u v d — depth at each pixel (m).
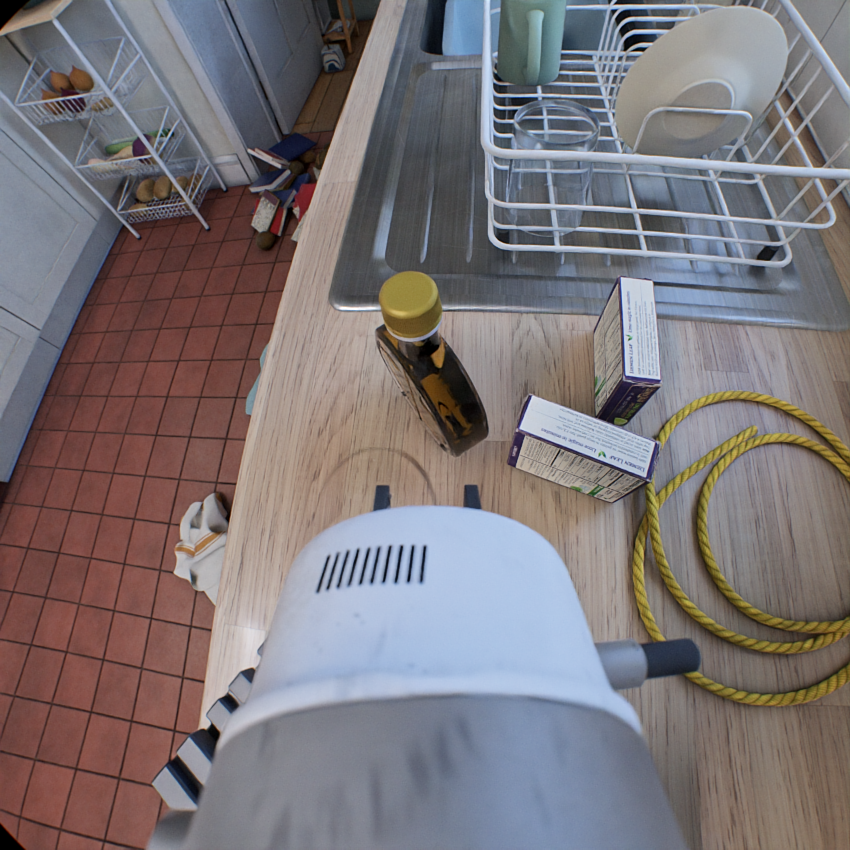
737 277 0.366
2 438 1.349
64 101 1.192
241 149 1.654
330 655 0.066
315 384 0.354
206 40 1.318
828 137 0.410
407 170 0.450
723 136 0.352
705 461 0.296
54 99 1.158
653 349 0.261
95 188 1.500
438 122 0.478
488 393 0.338
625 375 0.256
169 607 1.165
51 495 1.333
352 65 2.177
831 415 0.306
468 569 0.082
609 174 0.426
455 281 0.377
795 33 0.449
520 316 0.361
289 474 0.327
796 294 0.348
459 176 0.439
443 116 0.486
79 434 1.415
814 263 0.359
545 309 0.359
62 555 1.249
